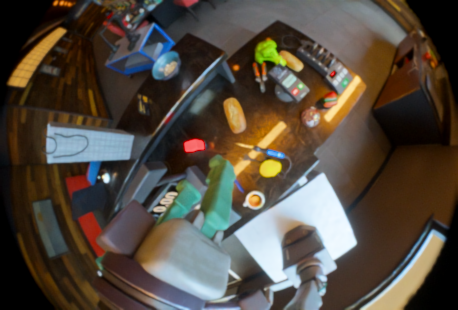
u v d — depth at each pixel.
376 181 0.974
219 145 0.596
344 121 1.176
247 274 1.465
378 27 0.742
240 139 0.572
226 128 0.587
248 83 0.698
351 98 0.545
